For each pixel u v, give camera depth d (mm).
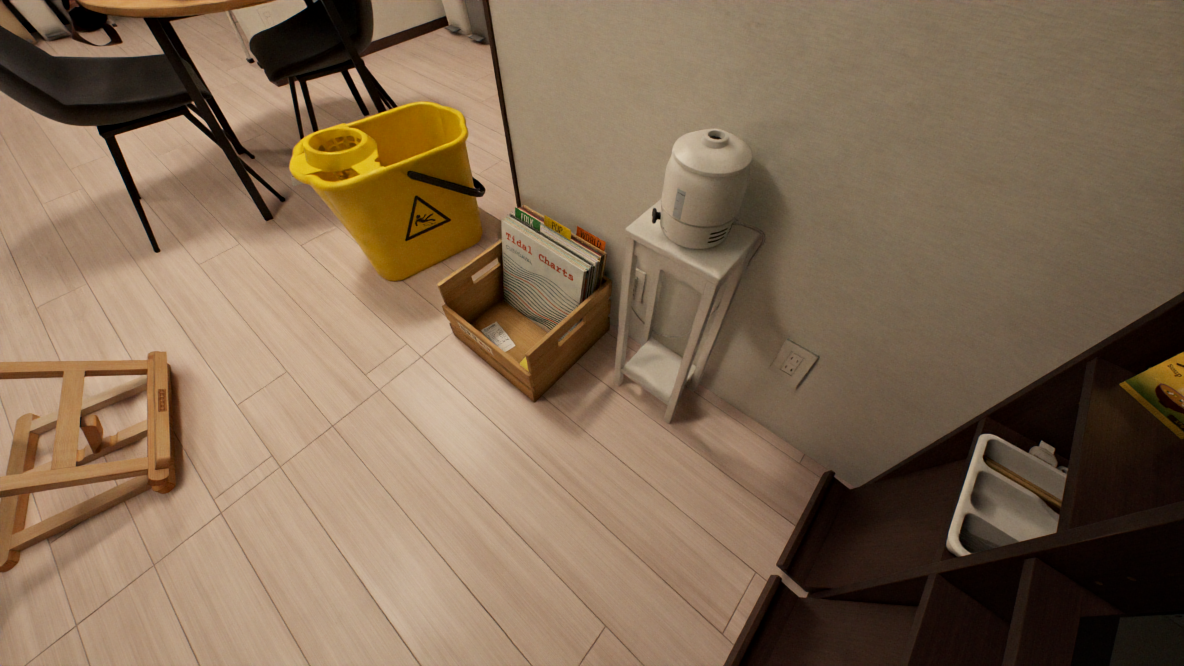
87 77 1494
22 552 1004
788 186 711
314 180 1168
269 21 2282
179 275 1550
